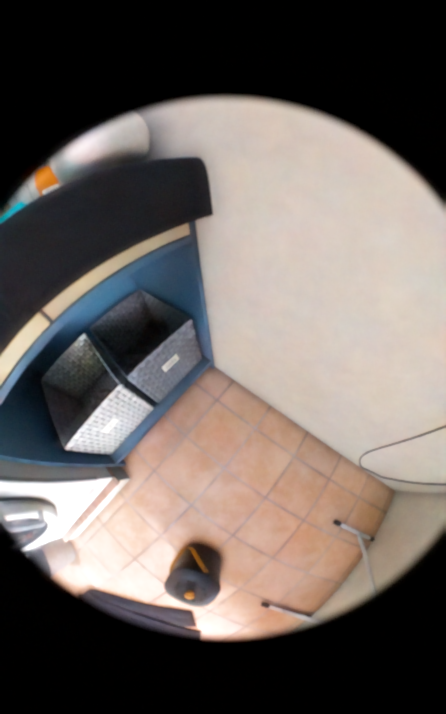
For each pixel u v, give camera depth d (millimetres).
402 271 138
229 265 366
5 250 56
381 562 246
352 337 287
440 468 224
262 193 186
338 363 361
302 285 288
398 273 145
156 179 144
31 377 447
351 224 147
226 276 402
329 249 201
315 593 294
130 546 467
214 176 193
